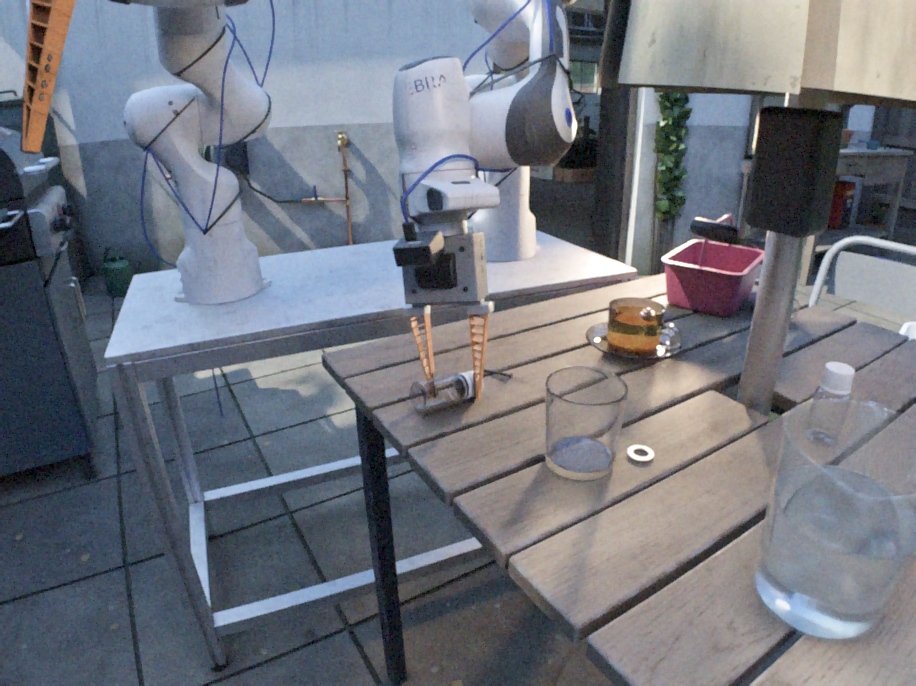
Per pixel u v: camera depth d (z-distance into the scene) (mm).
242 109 922
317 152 3480
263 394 2243
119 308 3219
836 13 372
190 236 984
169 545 960
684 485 546
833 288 1417
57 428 1597
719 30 417
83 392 1700
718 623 393
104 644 1145
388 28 3168
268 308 987
